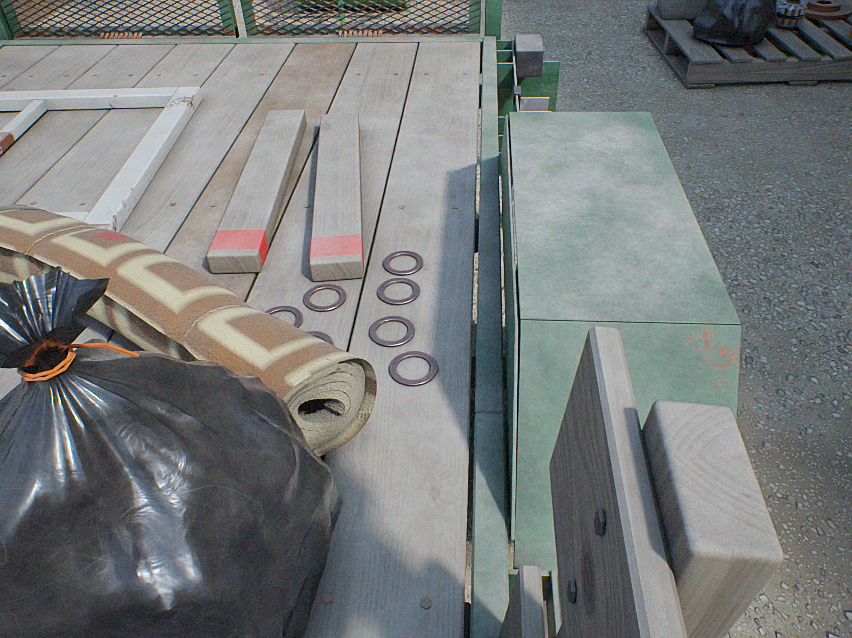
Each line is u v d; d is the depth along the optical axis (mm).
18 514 470
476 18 2057
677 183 1016
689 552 280
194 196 1386
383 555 760
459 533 778
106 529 508
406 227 1273
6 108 1737
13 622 487
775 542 281
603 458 351
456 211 1311
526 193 1007
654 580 286
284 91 1798
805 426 1516
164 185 1425
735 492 299
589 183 1024
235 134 1604
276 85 1831
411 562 753
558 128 1171
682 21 3290
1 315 492
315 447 856
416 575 741
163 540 525
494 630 689
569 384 791
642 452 338
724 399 779
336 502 716
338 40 2084
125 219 1314
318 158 1411
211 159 1510
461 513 798
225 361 815
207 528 544
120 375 537
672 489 303
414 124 1616
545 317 791
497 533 773
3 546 468
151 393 548
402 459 861
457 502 810
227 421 602
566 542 418
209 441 561
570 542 408
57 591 497
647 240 904
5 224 1048
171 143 1551
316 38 2104
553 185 1023
